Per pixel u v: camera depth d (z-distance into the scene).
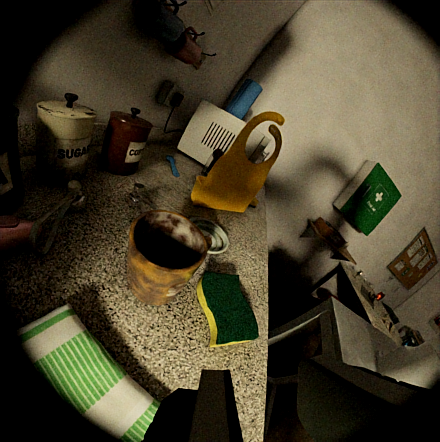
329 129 0.957
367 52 0.609
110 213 0.203
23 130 0.093
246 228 0.445
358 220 1.042
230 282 0.220
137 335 0.109
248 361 0.146
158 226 0.167
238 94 0.586
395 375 0.125
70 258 0.113
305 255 1.435
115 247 0.170
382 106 0.780
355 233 1.269
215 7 0.248
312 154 1.057
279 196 1.229
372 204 0.970
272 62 0.803
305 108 0.923
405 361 0.133
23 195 0.092
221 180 0.371
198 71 0.488
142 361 0.091
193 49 0.290
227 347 0.152
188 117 0.706
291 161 1.103
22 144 0.102
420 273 1.359
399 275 1.408
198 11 0.231
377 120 0.841
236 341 0.145
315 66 0.766
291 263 1.495
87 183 0.205
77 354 0.052
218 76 0.640
